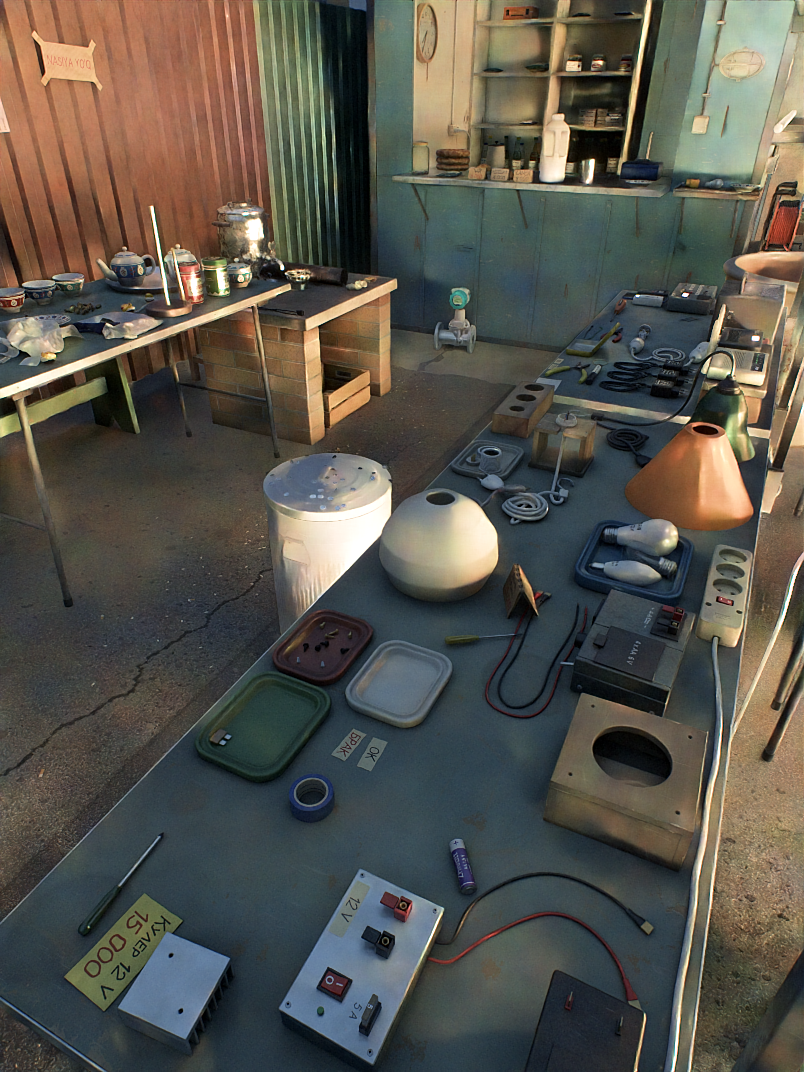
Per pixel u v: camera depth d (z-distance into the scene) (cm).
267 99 408.1
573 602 101.5
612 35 487.6
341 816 71.5
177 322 225.6
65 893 64.7
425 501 99.8
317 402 316.3
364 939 57.6
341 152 489.9
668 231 376.8
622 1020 47.6
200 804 72.7
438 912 60.4
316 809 70.0
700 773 68.6
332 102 465.0
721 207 361.0
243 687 85.1
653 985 58.3
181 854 68.0
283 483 169.3
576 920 62.5
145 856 67.3
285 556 170.4
